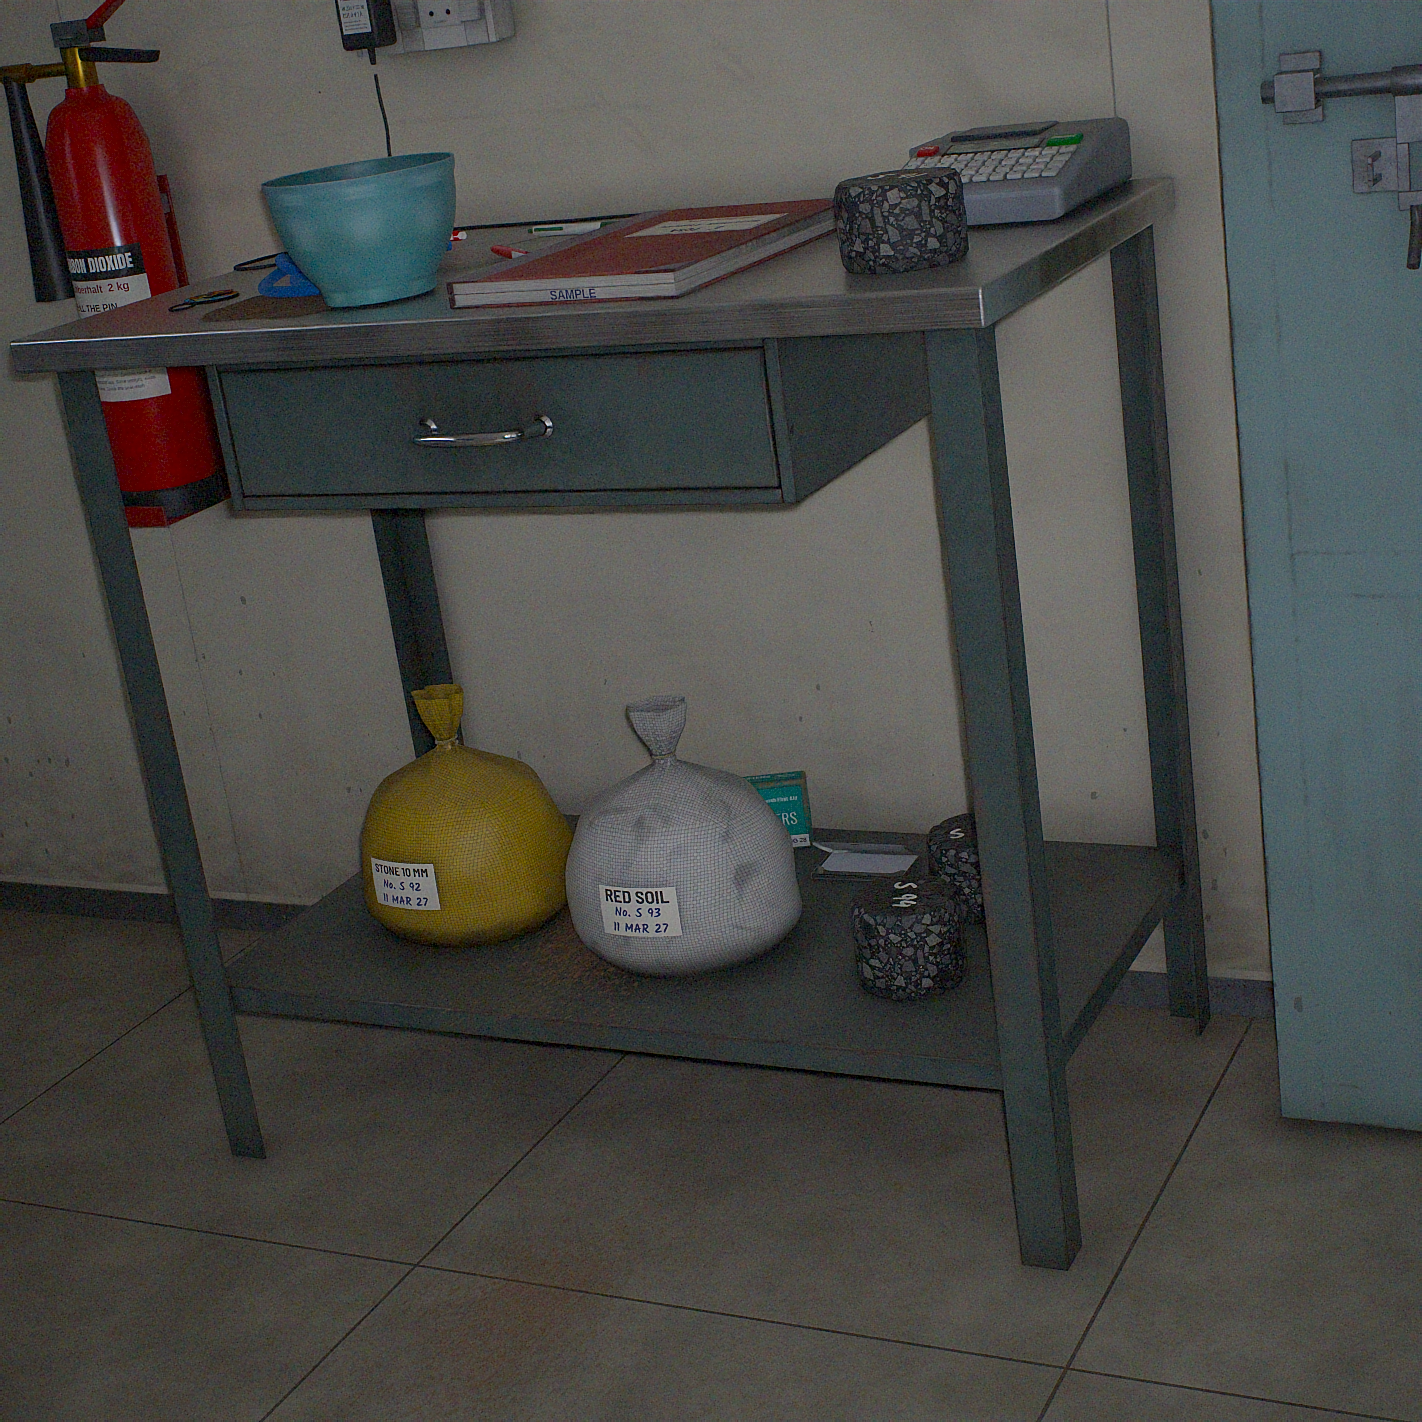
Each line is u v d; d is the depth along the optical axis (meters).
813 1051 1.990
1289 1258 1.925
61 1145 2.402
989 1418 1.778
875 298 1.693
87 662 2.839
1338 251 1.831
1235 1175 2.055
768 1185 2.143
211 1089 2.478
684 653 2.467
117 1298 2.107
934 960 2.029
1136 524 2.185
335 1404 1.908
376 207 1.900
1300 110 1.779
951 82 2.133
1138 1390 1.786
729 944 2.124
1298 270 1.850
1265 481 1.919
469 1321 1.997
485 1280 2.054
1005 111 2.121
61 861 2.976
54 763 2.922
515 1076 2.414
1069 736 2.307
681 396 1.828
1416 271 1.811
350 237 1.908
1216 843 2.279
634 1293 2.004
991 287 1.671
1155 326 2.102
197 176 2.525
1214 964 2.325
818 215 1.995
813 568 2.366
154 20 2.481
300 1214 2.206
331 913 2.403
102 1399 1.959
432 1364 1.944
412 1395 1.906
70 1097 2.505
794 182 2.232
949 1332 1.890
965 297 1.663
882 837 2.400
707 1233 2.079
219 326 1.970
